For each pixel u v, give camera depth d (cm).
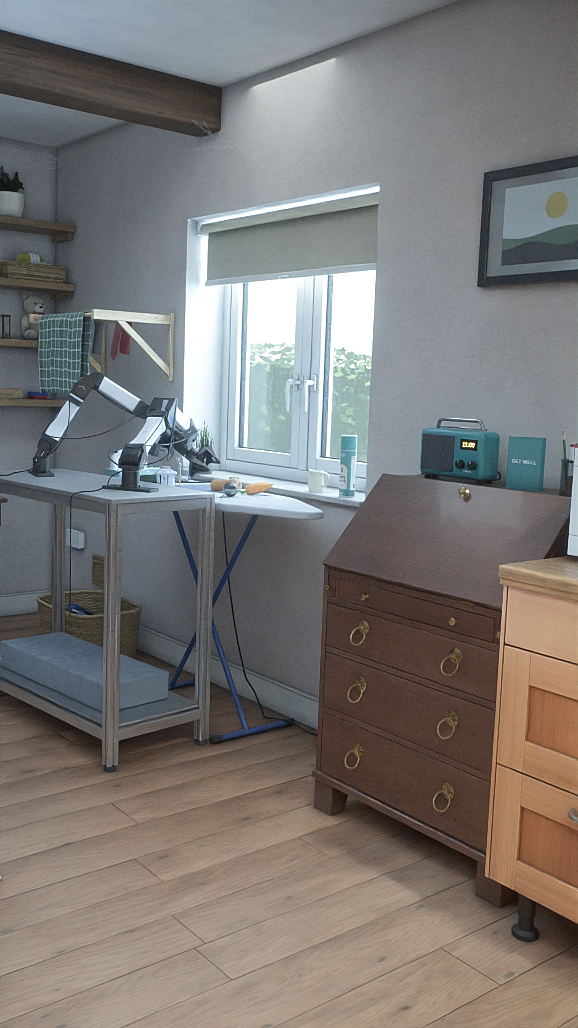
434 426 323.9
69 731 366.2
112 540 318.7
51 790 313.4
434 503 284.1
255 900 251.1
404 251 330.3
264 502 355.2
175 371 444.3
